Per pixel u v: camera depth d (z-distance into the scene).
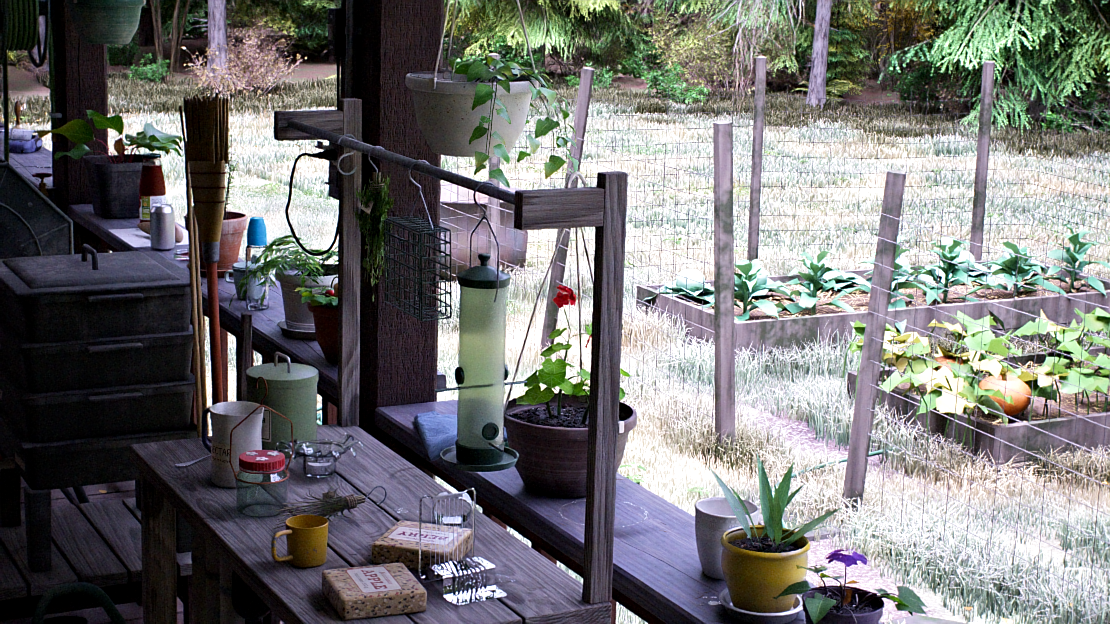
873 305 8.147
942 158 21.729
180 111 3.947
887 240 8.008
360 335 3.565
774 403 9.998
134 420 4.147
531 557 2.741
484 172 19.024
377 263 2.916
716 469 8.940
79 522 4.445
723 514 2.726
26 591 4.037
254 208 15.959
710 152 20.897
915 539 7.862
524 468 3.017
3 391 4.259
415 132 3.464
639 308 11.801
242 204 16.080
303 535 2.651
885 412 9.653
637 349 11.402
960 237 14.402
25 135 6.946
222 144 3.791
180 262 4.908
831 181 19.009
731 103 26.480
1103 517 8.233
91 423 4.102
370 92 3.430
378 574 2.557
